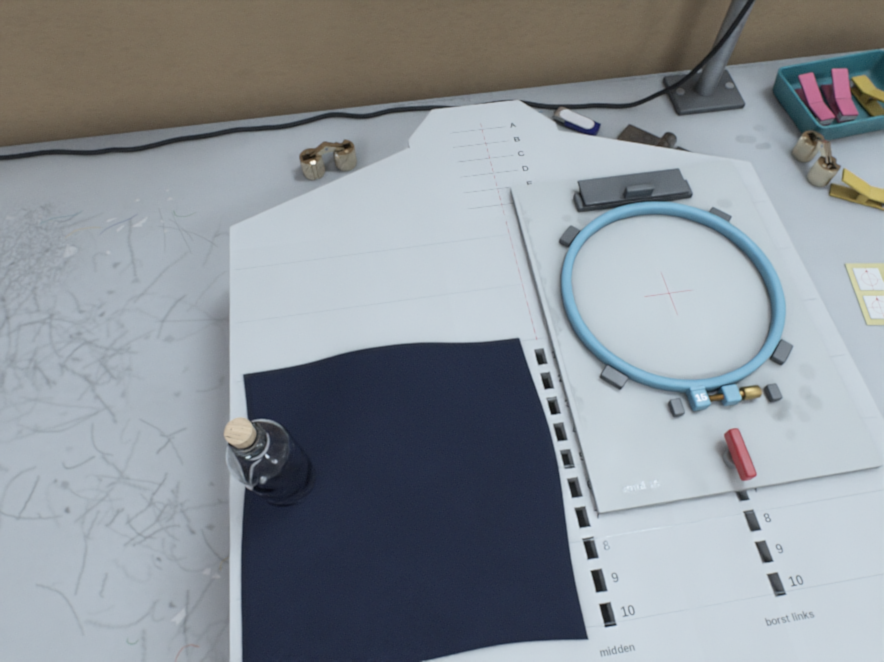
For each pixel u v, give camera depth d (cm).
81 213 66.8
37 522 51.7
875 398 57.1
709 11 70.9
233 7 61.8
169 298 61.9
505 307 50.2
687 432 44.7
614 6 68.4
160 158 70.5
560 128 72.9
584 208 53.5
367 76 71.1
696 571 40.9
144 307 61.4
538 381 47.2
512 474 43.7
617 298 49.9
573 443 44.9
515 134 59.1
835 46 78.2
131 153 70.9
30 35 61.0
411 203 55.2
